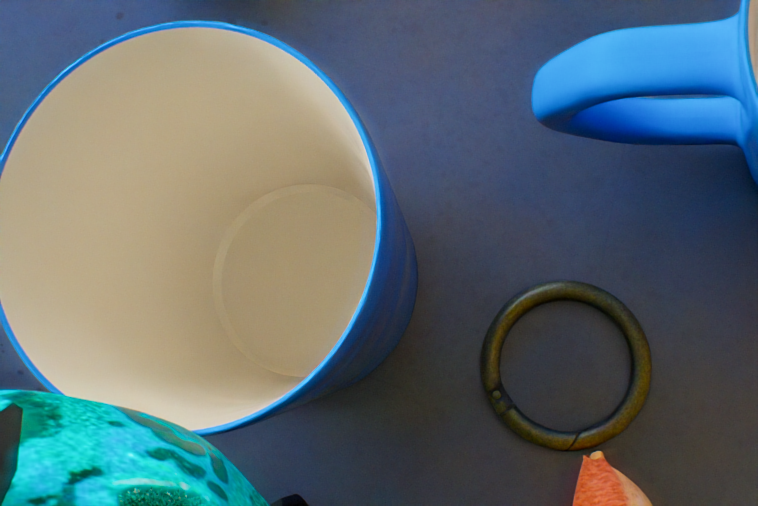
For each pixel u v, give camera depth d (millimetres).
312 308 353
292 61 255
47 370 255
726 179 352
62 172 279
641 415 346
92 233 297
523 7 364
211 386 308
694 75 266
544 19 363
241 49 263
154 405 268
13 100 376
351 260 352
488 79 363
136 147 298
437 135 362
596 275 352
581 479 333
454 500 348
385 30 368
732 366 345
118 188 302
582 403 348
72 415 157
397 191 361
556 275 353
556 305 352
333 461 353
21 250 269
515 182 358
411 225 359
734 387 345
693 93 270
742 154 353
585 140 357
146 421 162
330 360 240
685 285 349
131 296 312
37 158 270
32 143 266
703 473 342
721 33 265
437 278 357
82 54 376
